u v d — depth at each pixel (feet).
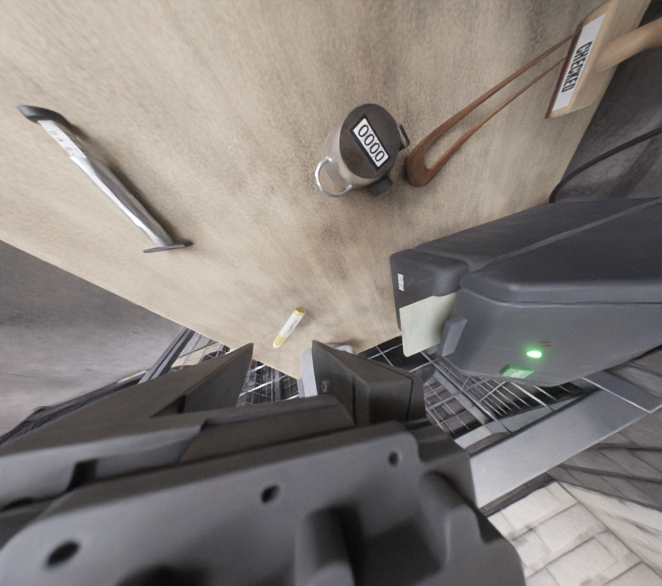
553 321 0.324
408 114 0.373
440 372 3.543
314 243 0.493
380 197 0.469
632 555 1.661
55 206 0.298
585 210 0.495
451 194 0.534
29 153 0.258
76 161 0.254
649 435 0.939
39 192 0.284
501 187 0.579
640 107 0.473
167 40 0.237
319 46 0.280
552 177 0.623
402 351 2.387
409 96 0.355
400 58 0.317
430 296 0.478
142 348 4.025
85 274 0.371
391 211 0.506
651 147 0.496
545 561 1.754
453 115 0.401
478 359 0.506
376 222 0.513
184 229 0.376
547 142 0.526
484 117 0.425
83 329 3.340
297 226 0.448
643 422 0.927
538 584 1.671
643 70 0.444
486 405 2.564
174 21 0.230
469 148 0.462
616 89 0.485
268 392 4.434
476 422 2.789
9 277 2.545
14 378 3.517
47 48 0.216
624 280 0.246
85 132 0.262
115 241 0.353
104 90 0.245
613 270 0.265
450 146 0.443
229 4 0.235
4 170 0.260
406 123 0.382
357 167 0.328
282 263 0.501
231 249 0.433
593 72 0.391
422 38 0.310
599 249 0.319
